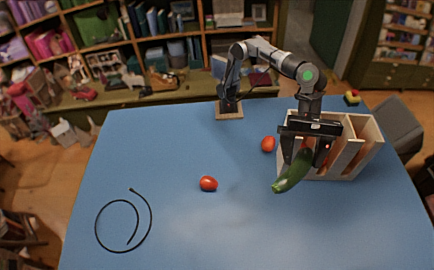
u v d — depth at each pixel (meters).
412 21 1.697
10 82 1.917
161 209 0.691
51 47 1.730
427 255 0.466
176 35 1.783
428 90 2.399
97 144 0.906
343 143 0.622
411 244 0.509
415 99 2.289
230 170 0.788
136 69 2.005
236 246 0.596
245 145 0.864
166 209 0.691
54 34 1.794
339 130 0.404
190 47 1.919
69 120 2.021
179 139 0.904
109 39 1.755
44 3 1.465
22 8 1.355
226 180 0.760
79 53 1.803
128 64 1.948
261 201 0.695
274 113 0.981
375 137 0.573
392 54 1.979
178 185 0.754
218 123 0.956
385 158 0.762
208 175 0.778
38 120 1.811
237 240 0.609
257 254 0.575
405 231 0.545
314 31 3.090
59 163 1.888
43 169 1.835
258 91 1.820
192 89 1.864
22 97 1.713
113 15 1.708
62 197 1.620
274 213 0.662
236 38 2.069
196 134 0.918
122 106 1.922
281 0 1.498
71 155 1.958
